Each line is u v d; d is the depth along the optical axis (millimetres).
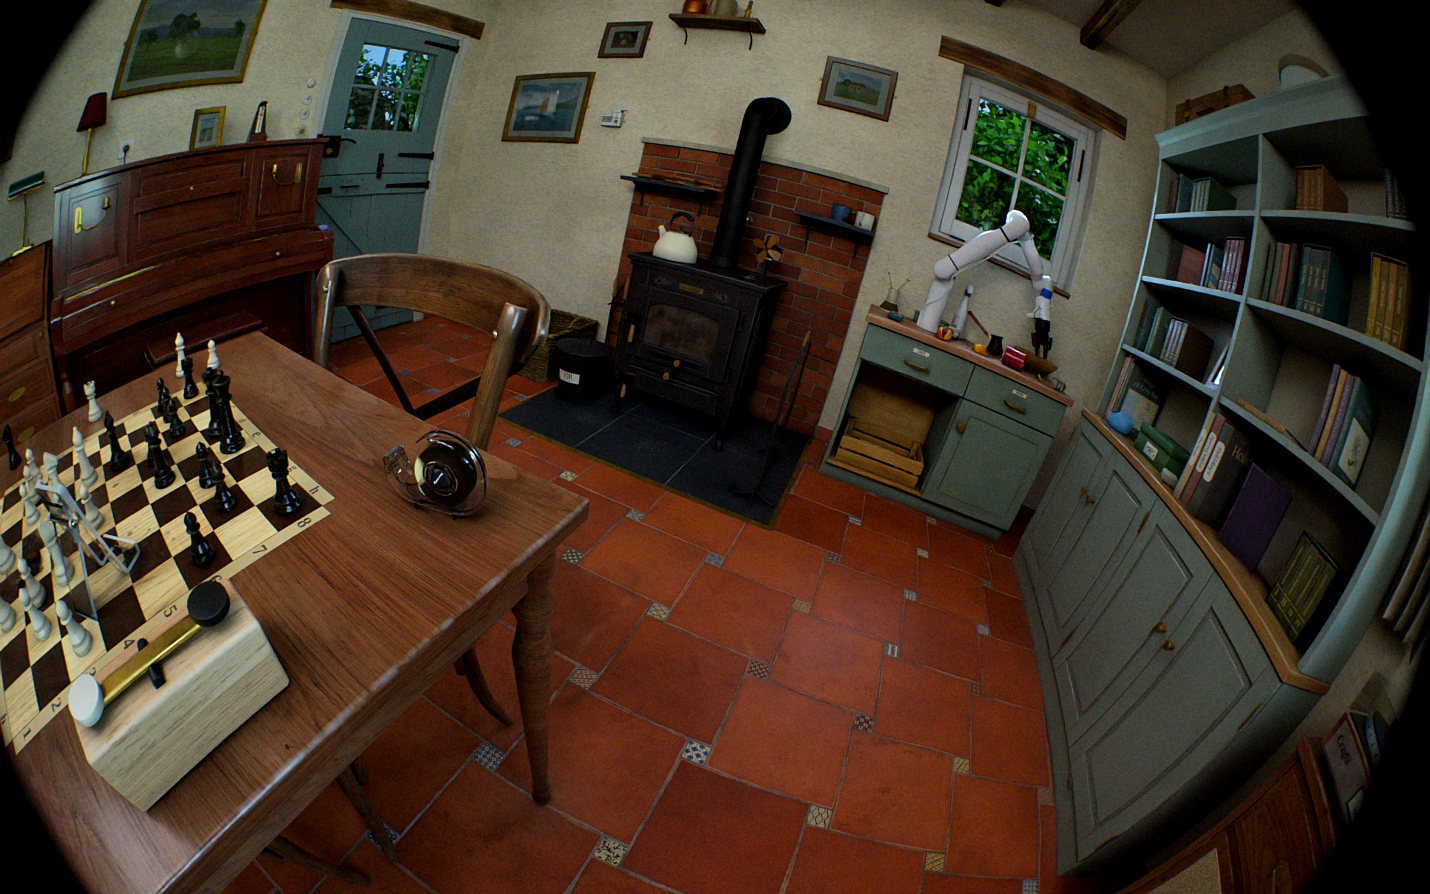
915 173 1988
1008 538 2153
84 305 559
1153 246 1245
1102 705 881
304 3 1046
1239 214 627
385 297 714
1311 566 348
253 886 324
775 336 2542
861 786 942
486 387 584
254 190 1286
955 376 1887
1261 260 576
